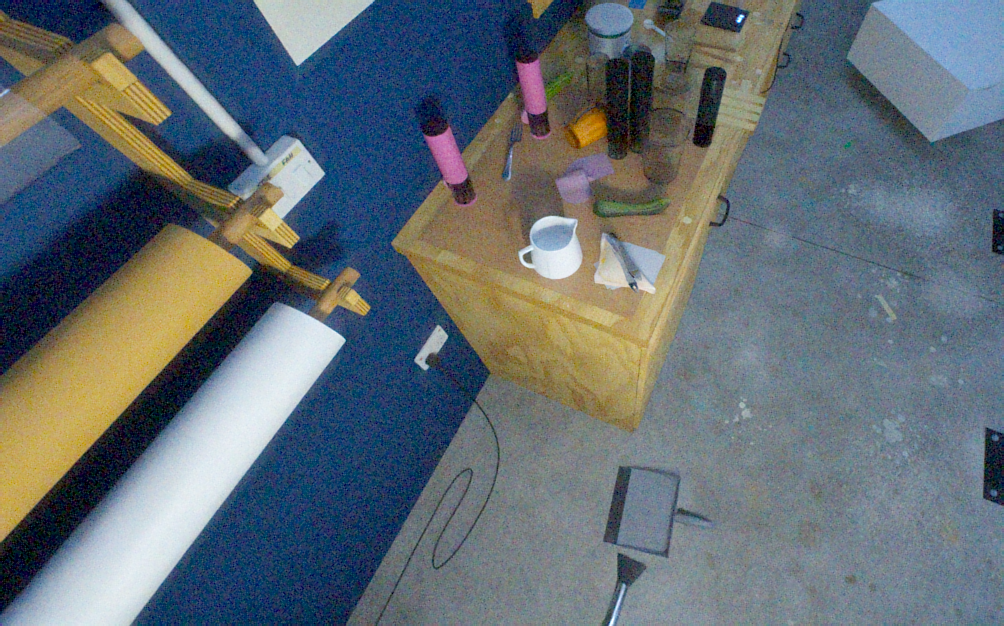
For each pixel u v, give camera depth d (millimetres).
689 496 1610
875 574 1501
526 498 1605
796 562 1516
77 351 440
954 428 1726
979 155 2396
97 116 479
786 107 2564
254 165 689
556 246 1016
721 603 1462
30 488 423
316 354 679
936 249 2113
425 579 1489
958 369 1837
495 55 1154
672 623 1436
